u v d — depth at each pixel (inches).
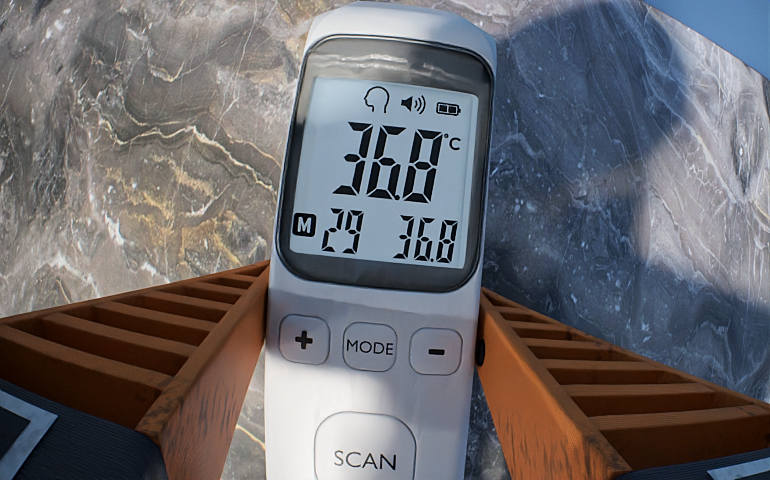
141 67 8.72
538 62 12.10
